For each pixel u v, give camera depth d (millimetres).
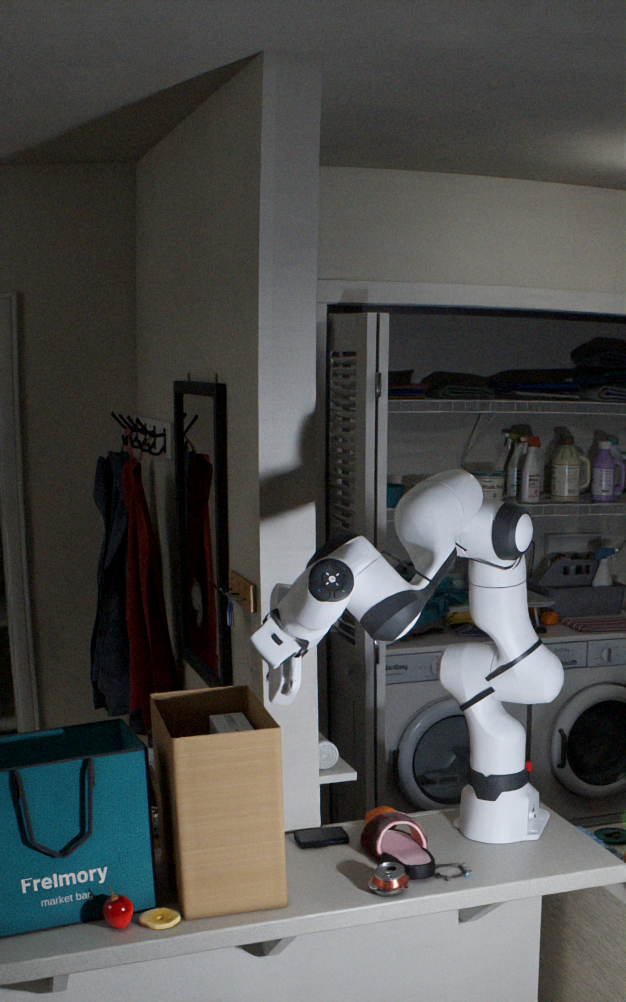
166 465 3098
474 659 2463
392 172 3441
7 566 3431
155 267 2987
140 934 2143
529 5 1677
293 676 1991
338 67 2102
